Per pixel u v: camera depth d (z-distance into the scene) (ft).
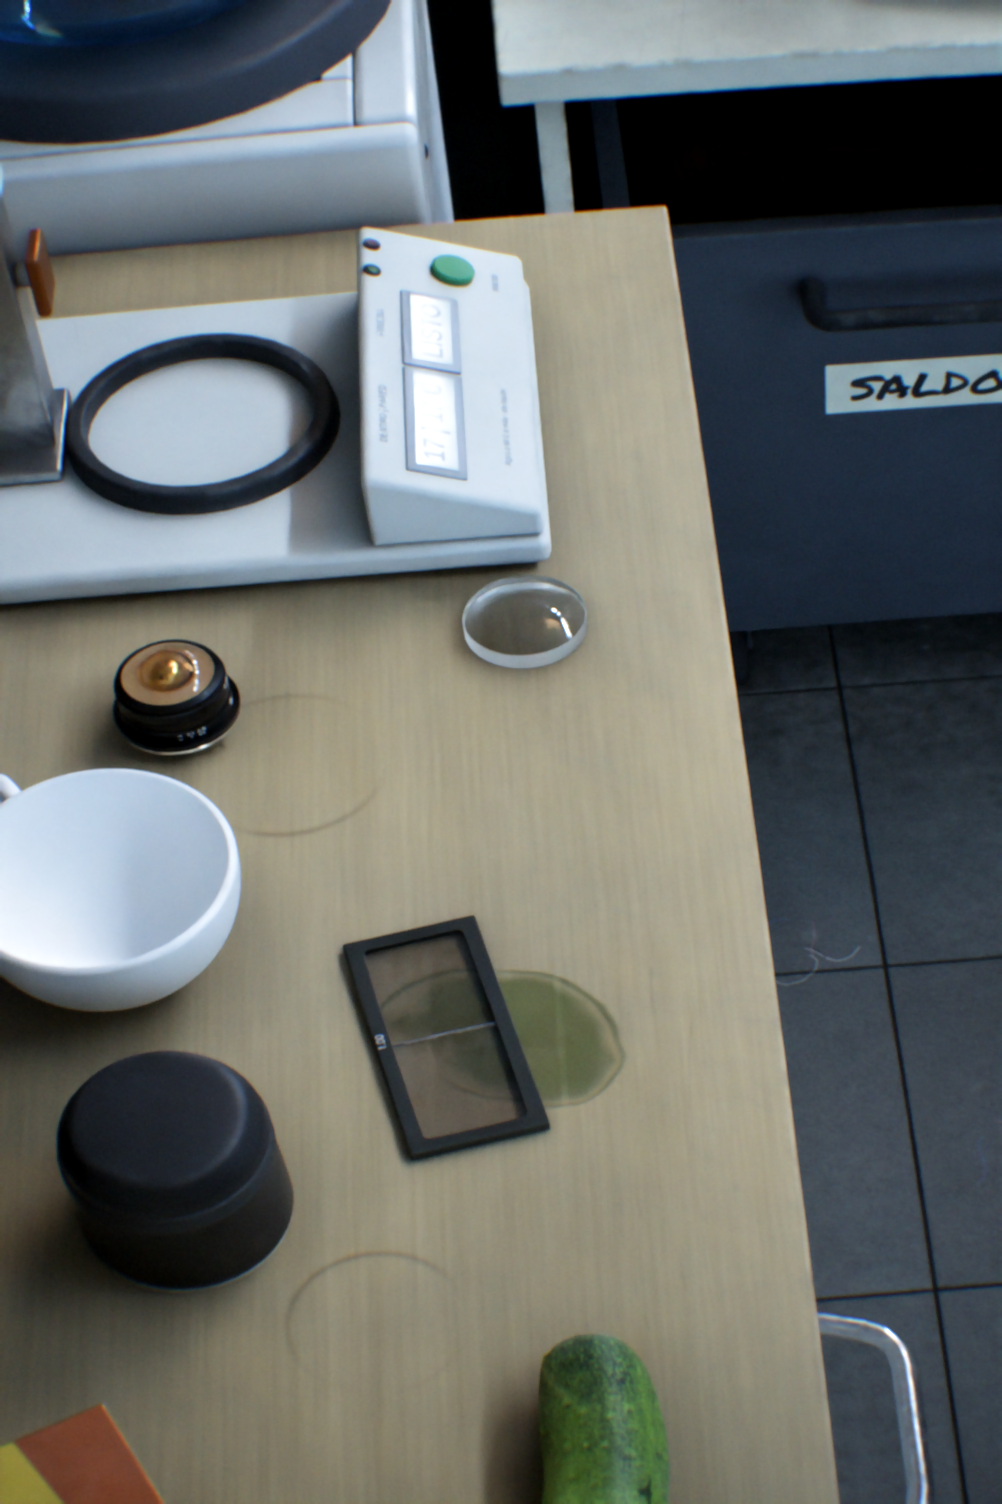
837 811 7.656
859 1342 6.592
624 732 4.007
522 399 4.295
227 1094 3.379
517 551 4.189
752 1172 3.516
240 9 4.846
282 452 4.342
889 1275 6.706
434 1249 3.477
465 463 4.157
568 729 4.018
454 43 10.123
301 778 3.995
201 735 4.008
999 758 7.736
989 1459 6.358
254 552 4.204
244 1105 3.371
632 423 4.422
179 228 4.815
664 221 4.747
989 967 7.279
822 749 7.803
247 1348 3.401
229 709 4.033
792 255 6.646
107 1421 2.941
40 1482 2.897
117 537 4.247
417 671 4.112
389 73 4.814
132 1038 3.720
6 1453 2.922
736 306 6.765
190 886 3.814
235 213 4.795
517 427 4.249
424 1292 3.437
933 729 7.821
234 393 4.440
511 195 9.505
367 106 4.754
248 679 4.126
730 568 7.465
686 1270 3.430
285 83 4.786
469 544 4.185
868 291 6.739
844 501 7.287
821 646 8.053
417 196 4.785
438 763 3.994
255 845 3.921
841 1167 6.918
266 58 4.755
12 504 4.312
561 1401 3.200
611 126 6.849
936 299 6.765
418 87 4.914
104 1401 3.365
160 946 3.788
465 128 9.774
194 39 4.795
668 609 4.156
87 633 4.211
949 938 7.351
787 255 6.645
